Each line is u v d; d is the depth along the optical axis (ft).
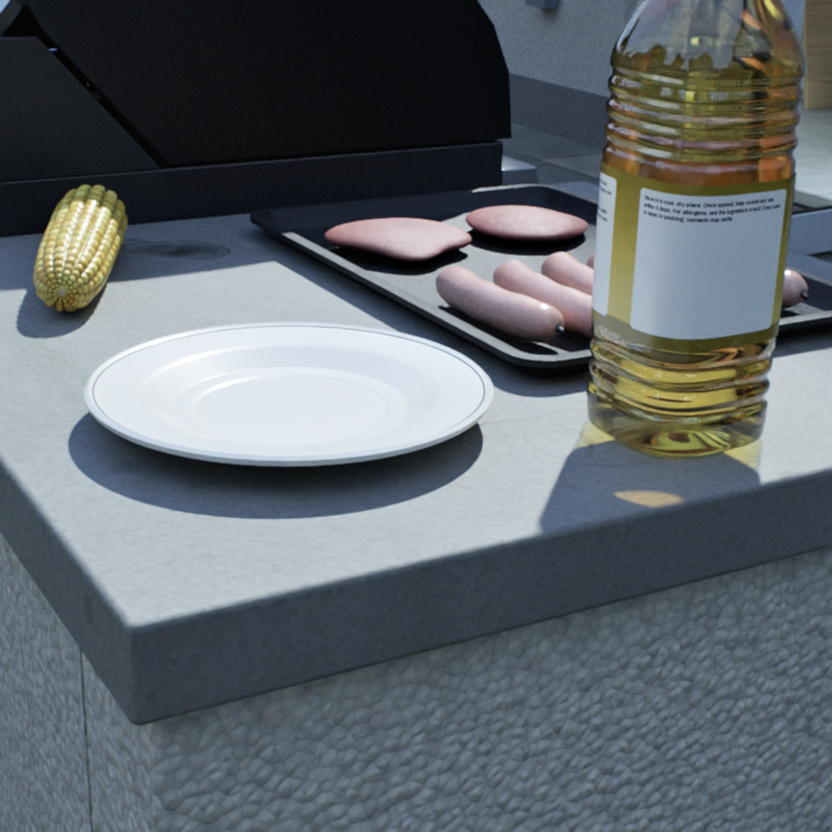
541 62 22.003
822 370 2.811
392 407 2.497
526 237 3.556
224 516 2.134
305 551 2.035
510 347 2.726
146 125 3.713
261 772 2.082
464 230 3.759
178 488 2.223
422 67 4.038
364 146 4.029
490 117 4.194
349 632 1.995
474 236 3.703
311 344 2.709
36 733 2.613
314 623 1.962
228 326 2.748
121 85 3.650
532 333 2.843
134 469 2.286
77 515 2.125
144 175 3.751
